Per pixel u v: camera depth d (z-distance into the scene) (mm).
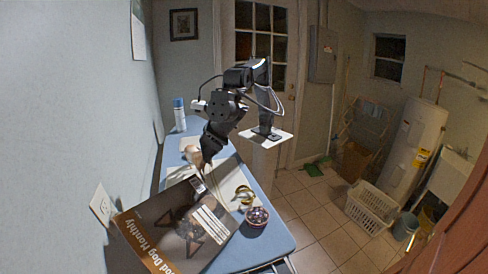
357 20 1434
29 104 90
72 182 175
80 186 195
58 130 155
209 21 1080
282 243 380
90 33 223
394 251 817
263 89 527
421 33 782
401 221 896
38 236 71
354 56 1667
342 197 1559
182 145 861
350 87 1867
